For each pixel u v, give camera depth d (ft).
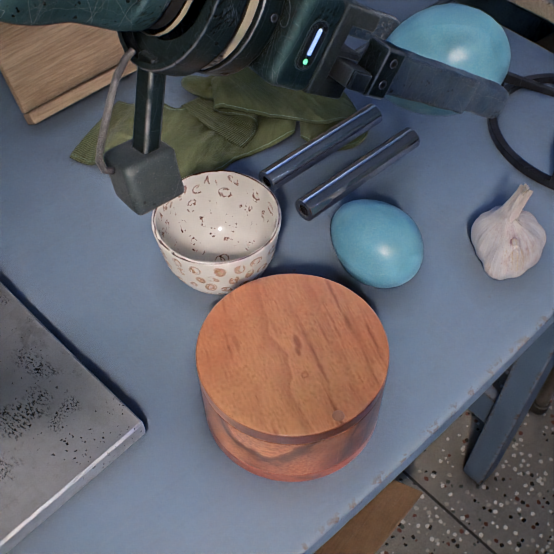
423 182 1.999
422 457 4.127
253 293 1.502
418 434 1.539
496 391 3.527
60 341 1.693
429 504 3.952
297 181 2.005
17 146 2.119
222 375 1.385
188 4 0.810
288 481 1.471
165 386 1.618
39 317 1.736
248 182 1.755
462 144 2.095
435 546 3.803
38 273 1.820
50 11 0.724
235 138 2.094
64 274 1.816
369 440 1.533
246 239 1.842
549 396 4.119
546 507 3.914
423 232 1.887
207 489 1.470
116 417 1.512
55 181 2.022
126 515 1.435
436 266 1.818
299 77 0.897
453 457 4.122
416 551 3.789
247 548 1.393
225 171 1.759
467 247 1.855
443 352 1.663
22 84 2.099
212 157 2.057
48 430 1.493
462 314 1.727
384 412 1.573
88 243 1.878
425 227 1.898
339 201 1.957
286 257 1.841
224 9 0.790
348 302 1.486
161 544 1.398
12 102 2.252
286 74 0.881
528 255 1.695
